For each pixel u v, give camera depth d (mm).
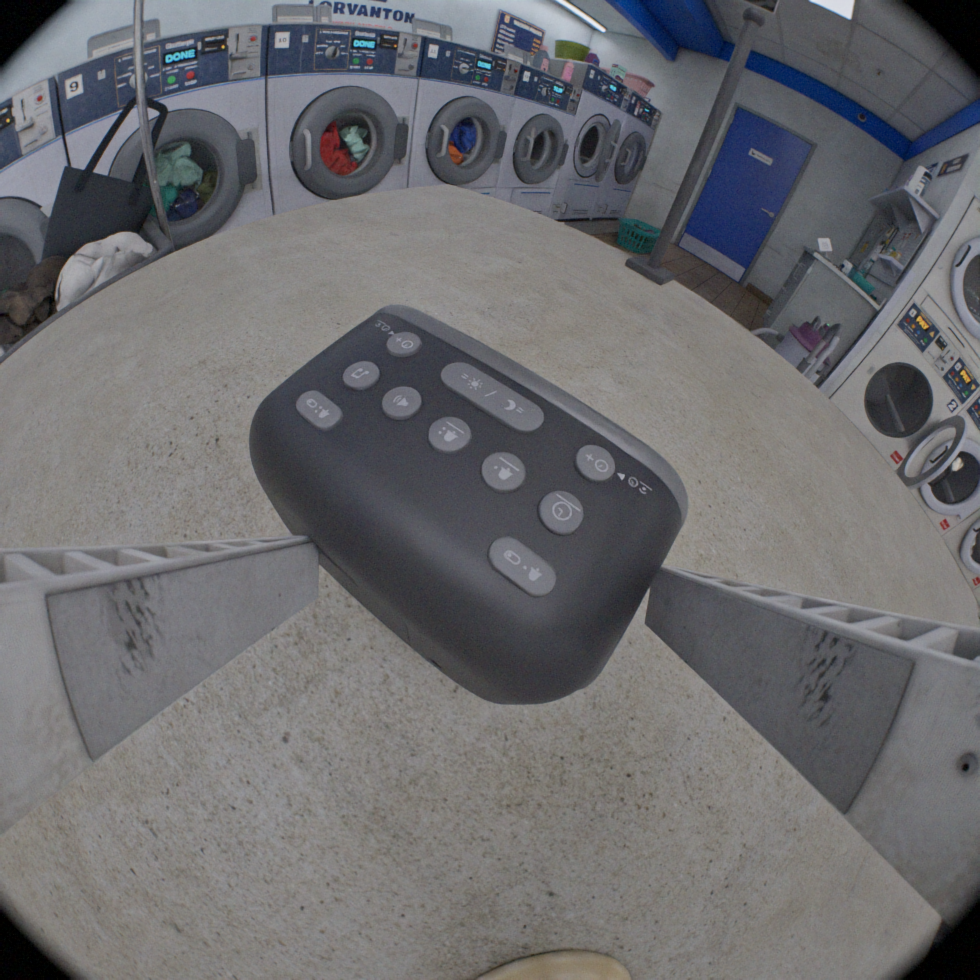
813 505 227
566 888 84
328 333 231
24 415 141
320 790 95
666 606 86
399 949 60
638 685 137
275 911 59
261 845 76
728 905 71
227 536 141
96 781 62
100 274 298
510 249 373
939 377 1035
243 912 54
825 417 328
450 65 891
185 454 159
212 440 167
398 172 1238
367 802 97
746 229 2835
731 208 2792
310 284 268
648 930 69
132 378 181
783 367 370
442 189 533
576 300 319
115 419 160
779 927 54
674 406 251
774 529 203
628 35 1842
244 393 189
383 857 85
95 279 299
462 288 294
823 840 84
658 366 279
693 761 118
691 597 74
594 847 95
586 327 291
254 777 91
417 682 126
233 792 85
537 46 1960
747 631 53
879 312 1212
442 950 62
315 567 95
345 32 540
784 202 2309
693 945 60
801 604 52
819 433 298
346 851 83
